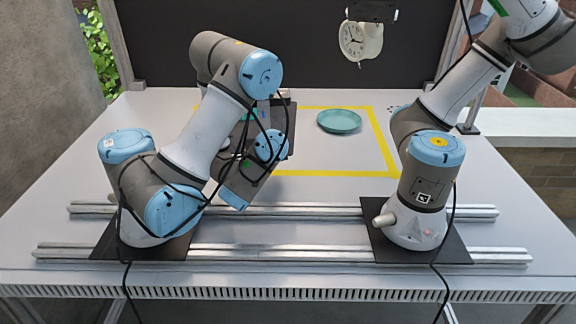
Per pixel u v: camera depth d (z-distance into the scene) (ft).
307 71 4.240
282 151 1.936
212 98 1.637
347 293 2.055
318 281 2.036
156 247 2.083
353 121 3.621
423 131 1.928
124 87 4.262
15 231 2.346
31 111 3.363
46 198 2.627
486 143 3.294
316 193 2.682
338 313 4.655
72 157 3.084
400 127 2.164
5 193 3.057
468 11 3.677
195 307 4.723
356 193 2.683
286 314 4.642
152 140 1.906
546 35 1.462
